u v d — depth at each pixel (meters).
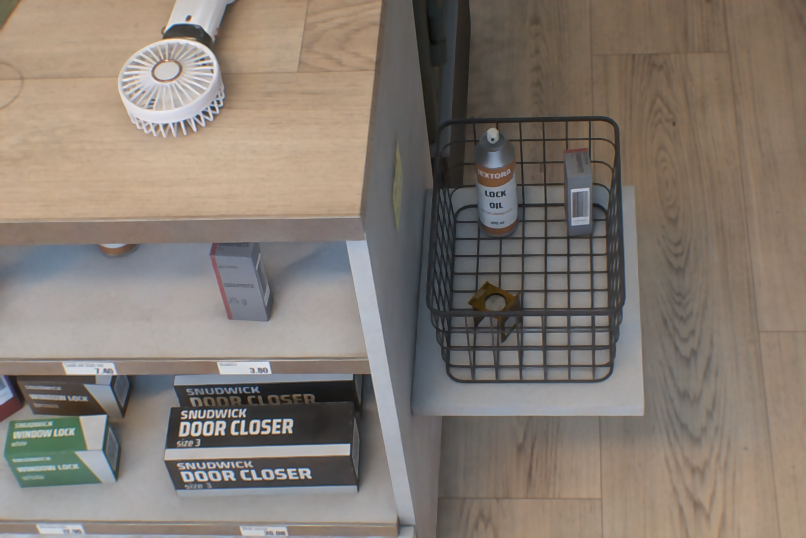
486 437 2.287
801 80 2.693
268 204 1.381
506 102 2.726
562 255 1.911
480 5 2.895
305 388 1.865
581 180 1.848
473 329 1.856
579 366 1.761
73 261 1.751
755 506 2.173
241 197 1.389
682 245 2.484
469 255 1.924
